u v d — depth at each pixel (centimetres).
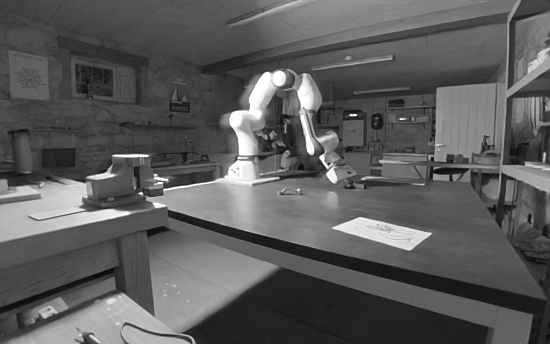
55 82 236.0
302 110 127.9
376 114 633.3
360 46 305.3
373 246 55.2
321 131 680.8
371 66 386.0
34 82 221.7
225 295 176.9
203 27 254.4
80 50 250.5
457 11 202.5
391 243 56.4
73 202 66.8
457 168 239.8
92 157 270.7
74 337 33.8
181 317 151.4
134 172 74.4
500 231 61.6
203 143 404.5
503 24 226.1
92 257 55.3
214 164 344.1
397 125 630.9
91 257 55.1
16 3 187.6
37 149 228.0
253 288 186.7
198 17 232.4
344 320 149.1
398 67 384.8
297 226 70.1
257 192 119.2
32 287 45.9
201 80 391.7
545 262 103.3
